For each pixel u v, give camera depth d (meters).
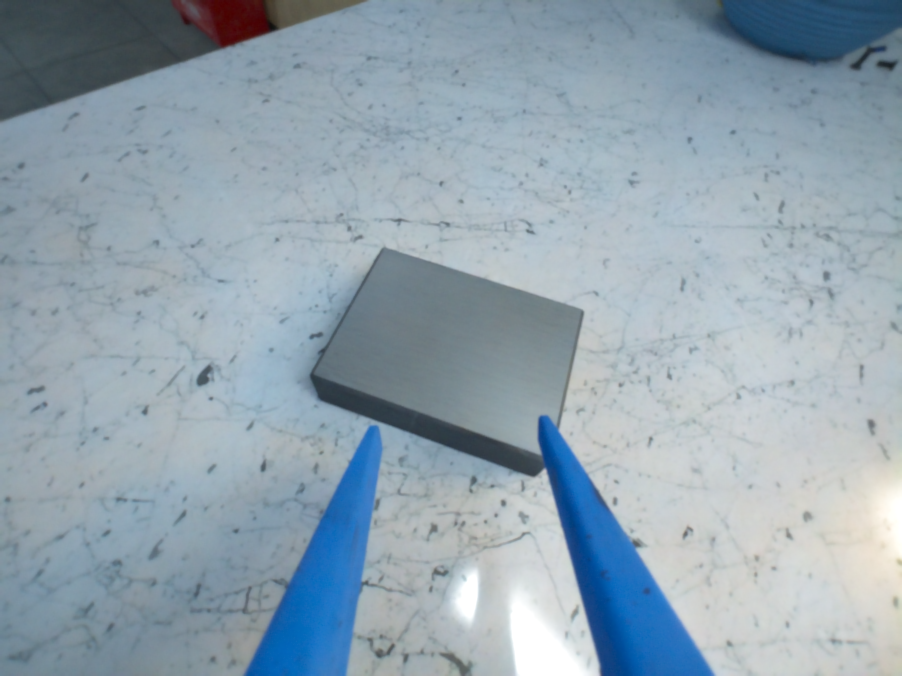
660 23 0.486
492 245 0.301
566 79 0.414
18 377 0.230
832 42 0.429
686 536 0.213
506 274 0.289
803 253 0.318
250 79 0.379
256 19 1.816
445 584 0.196
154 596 0.186
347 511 0.133
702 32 0.482
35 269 0.265
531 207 0.322
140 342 0.245
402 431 0.230
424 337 0.224
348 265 0.283
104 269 0.268
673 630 0.095
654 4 0.509
